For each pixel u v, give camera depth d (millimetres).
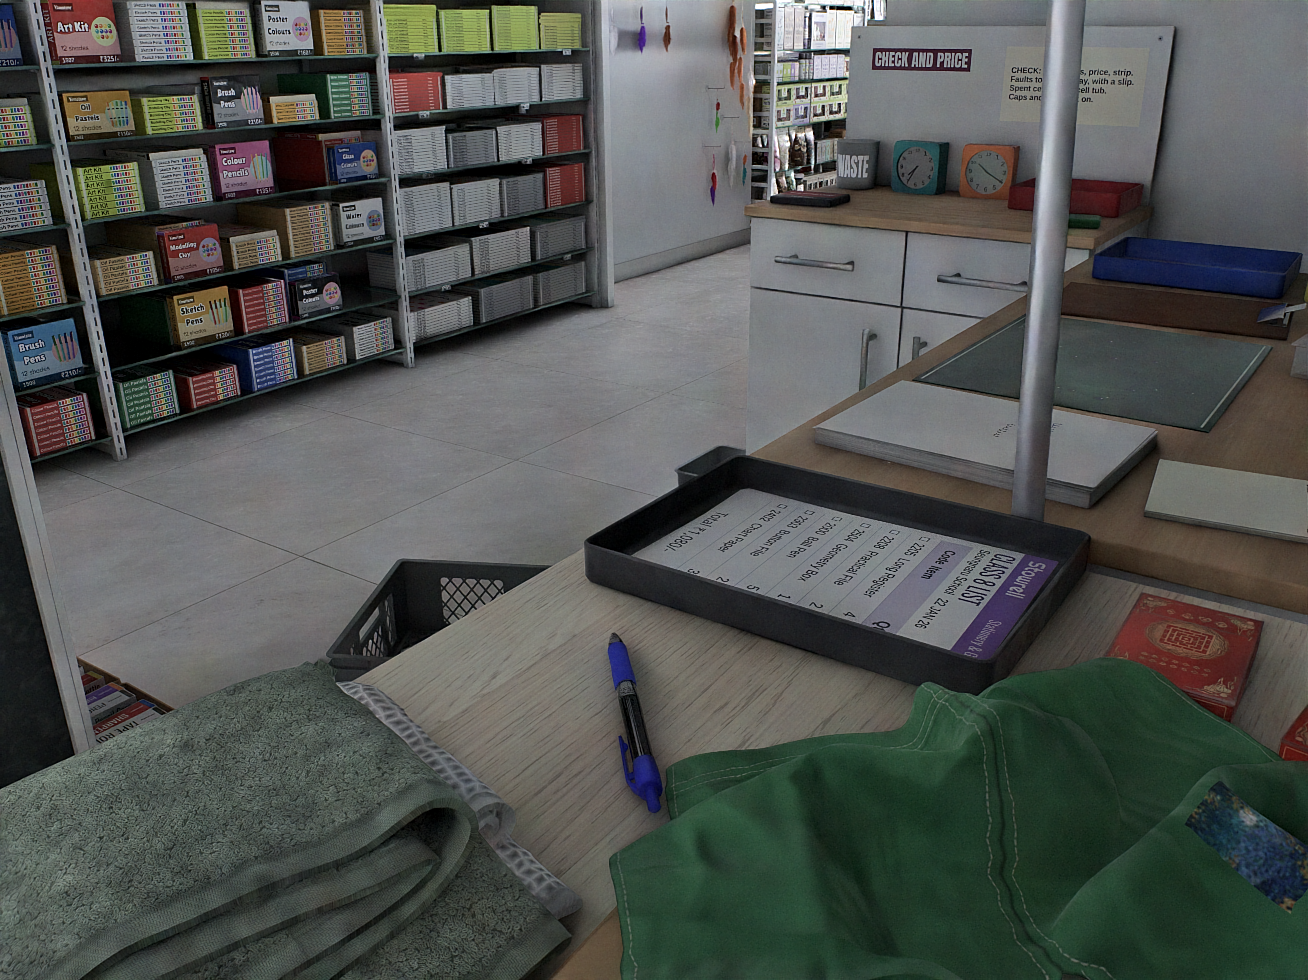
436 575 2349
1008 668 541
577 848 436
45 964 333
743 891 353
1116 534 703
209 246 3513
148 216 3609
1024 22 2036
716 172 6199
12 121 2947
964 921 389
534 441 3521
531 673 555
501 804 420
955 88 2118
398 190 4063
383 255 4264
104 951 331
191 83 3680
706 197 6256
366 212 3997
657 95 5680
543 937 367
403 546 2811
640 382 4101
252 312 3700
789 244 2009
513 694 538
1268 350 1095
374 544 2823
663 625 599
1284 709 521
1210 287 1342
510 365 4319
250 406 3868
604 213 5042
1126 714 492
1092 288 1348
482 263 4561
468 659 568
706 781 465
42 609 1597
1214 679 511
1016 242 1781
